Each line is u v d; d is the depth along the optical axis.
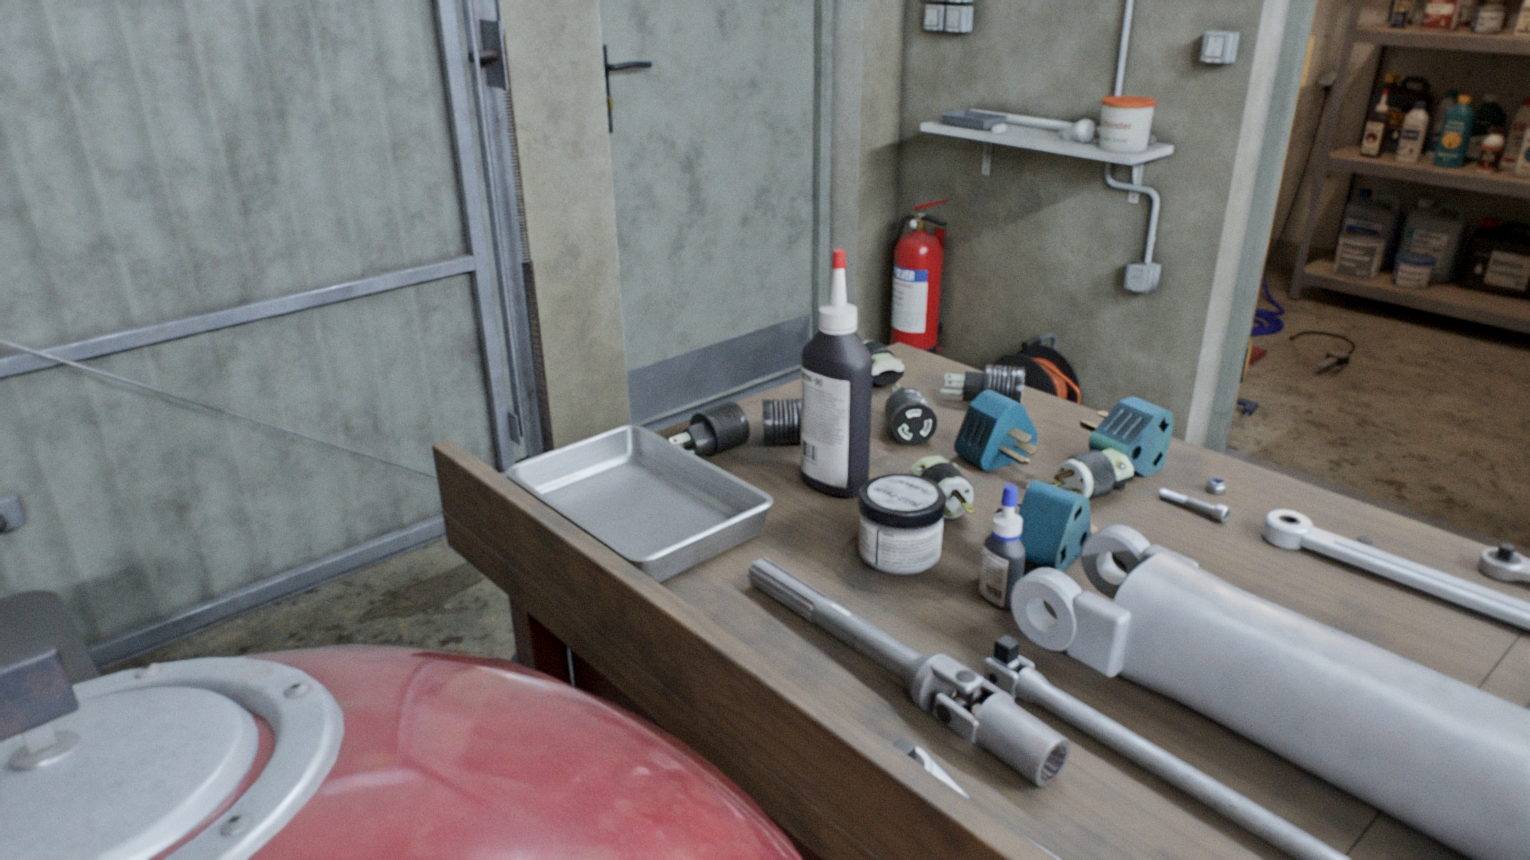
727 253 3.209
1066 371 2.991
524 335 2.638
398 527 2.584
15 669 0.331
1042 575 0.768
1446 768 0.600
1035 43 2.863
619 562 0.796
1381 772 0.628
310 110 2.143
